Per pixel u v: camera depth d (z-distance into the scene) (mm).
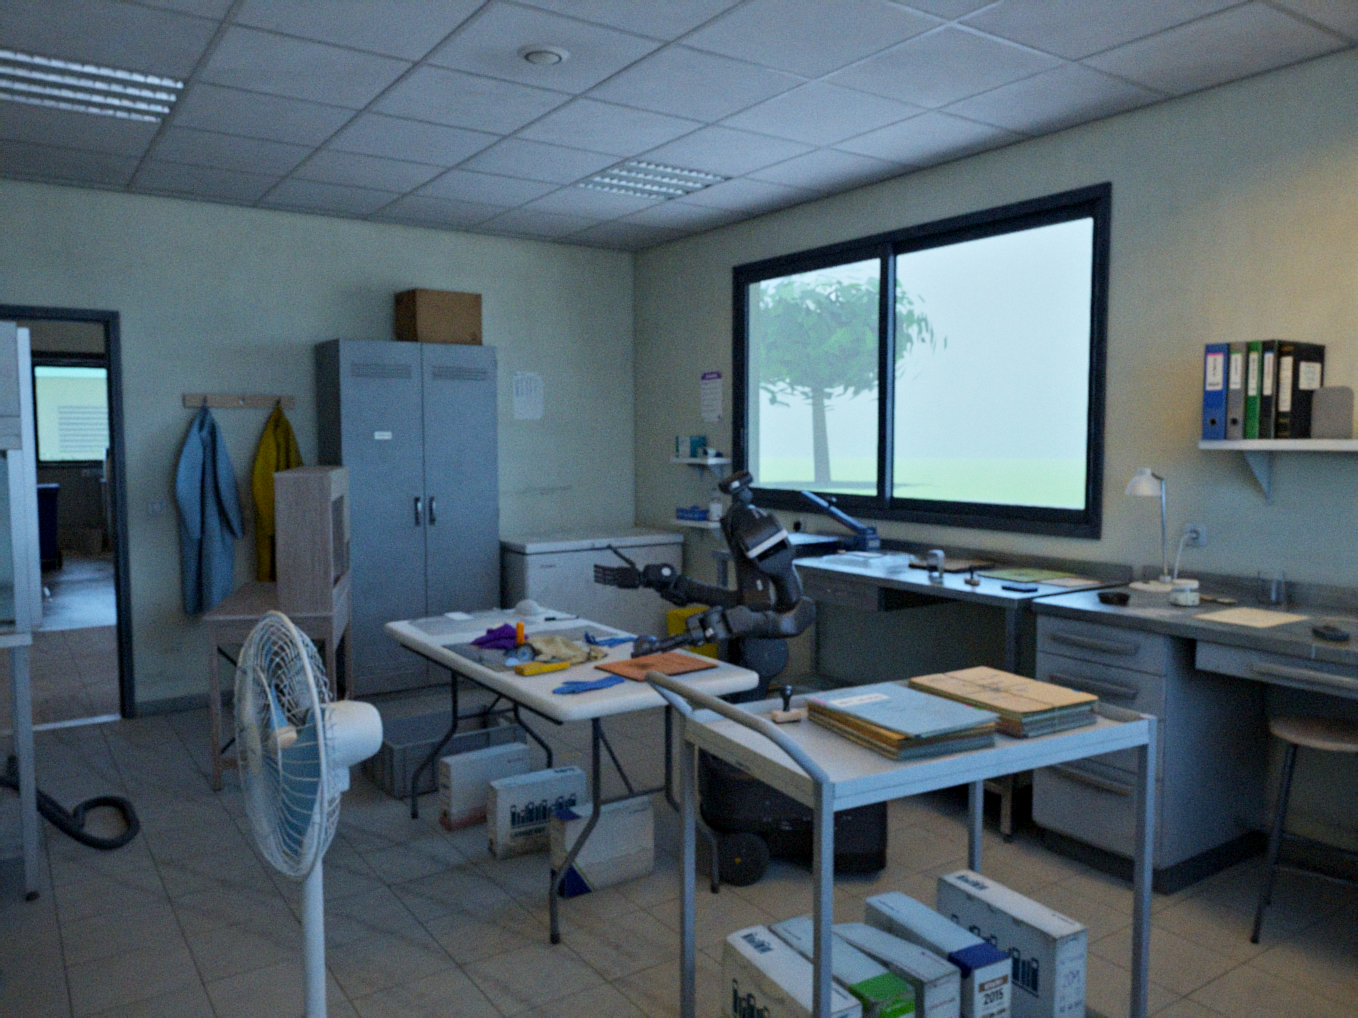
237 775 4402
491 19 3009
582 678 3053
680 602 3692
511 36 3138
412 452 5576
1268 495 3509
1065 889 3284
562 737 4944
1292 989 2691
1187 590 3430
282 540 4198
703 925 3049
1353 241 3264
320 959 1626
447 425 5680
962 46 3225
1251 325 3537
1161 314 3804
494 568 5891
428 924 3058
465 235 6156
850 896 3238
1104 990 2689
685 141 4265
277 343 5587
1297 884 3317
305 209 5537
